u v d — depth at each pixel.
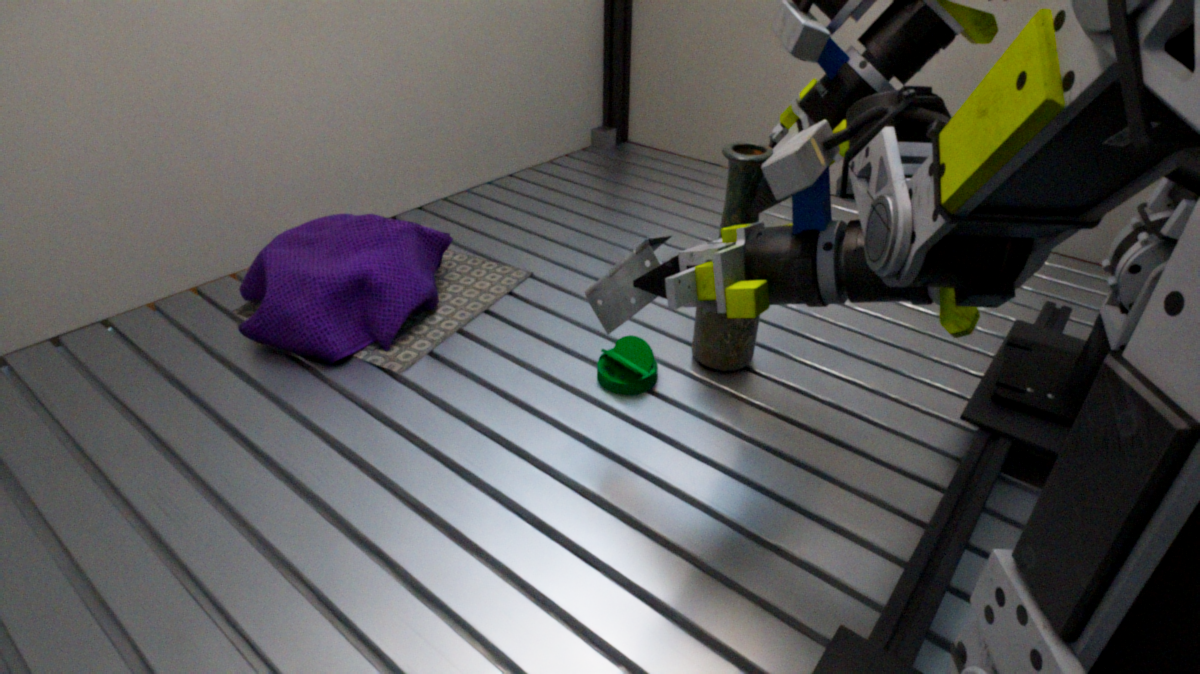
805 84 1.146
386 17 0.948
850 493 0.597
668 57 1.286
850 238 0.441
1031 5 0.909
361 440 0.641
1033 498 0.597
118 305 0.814
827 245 0.447
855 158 0.415
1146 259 0.552
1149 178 0.263
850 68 0.569
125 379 0.711
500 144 1.203
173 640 0.468
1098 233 0.974
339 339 0.742
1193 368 0.169
